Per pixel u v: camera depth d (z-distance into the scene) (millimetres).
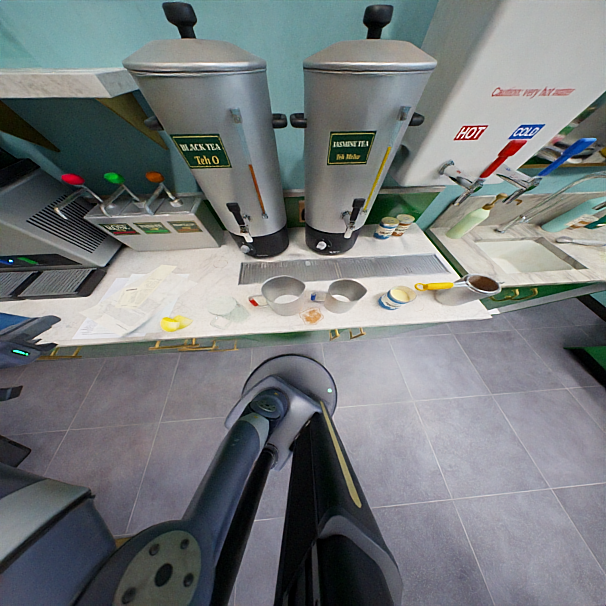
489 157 348
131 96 333
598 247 687
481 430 980
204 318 462
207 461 905
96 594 98
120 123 377
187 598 106
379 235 632
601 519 794
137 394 1081
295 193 545
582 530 776
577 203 678
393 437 962
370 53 203
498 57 226
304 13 270
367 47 206
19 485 135
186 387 1103
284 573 204
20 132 354
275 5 263
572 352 1233
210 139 258
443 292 469
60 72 243
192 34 212
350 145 278
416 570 716
